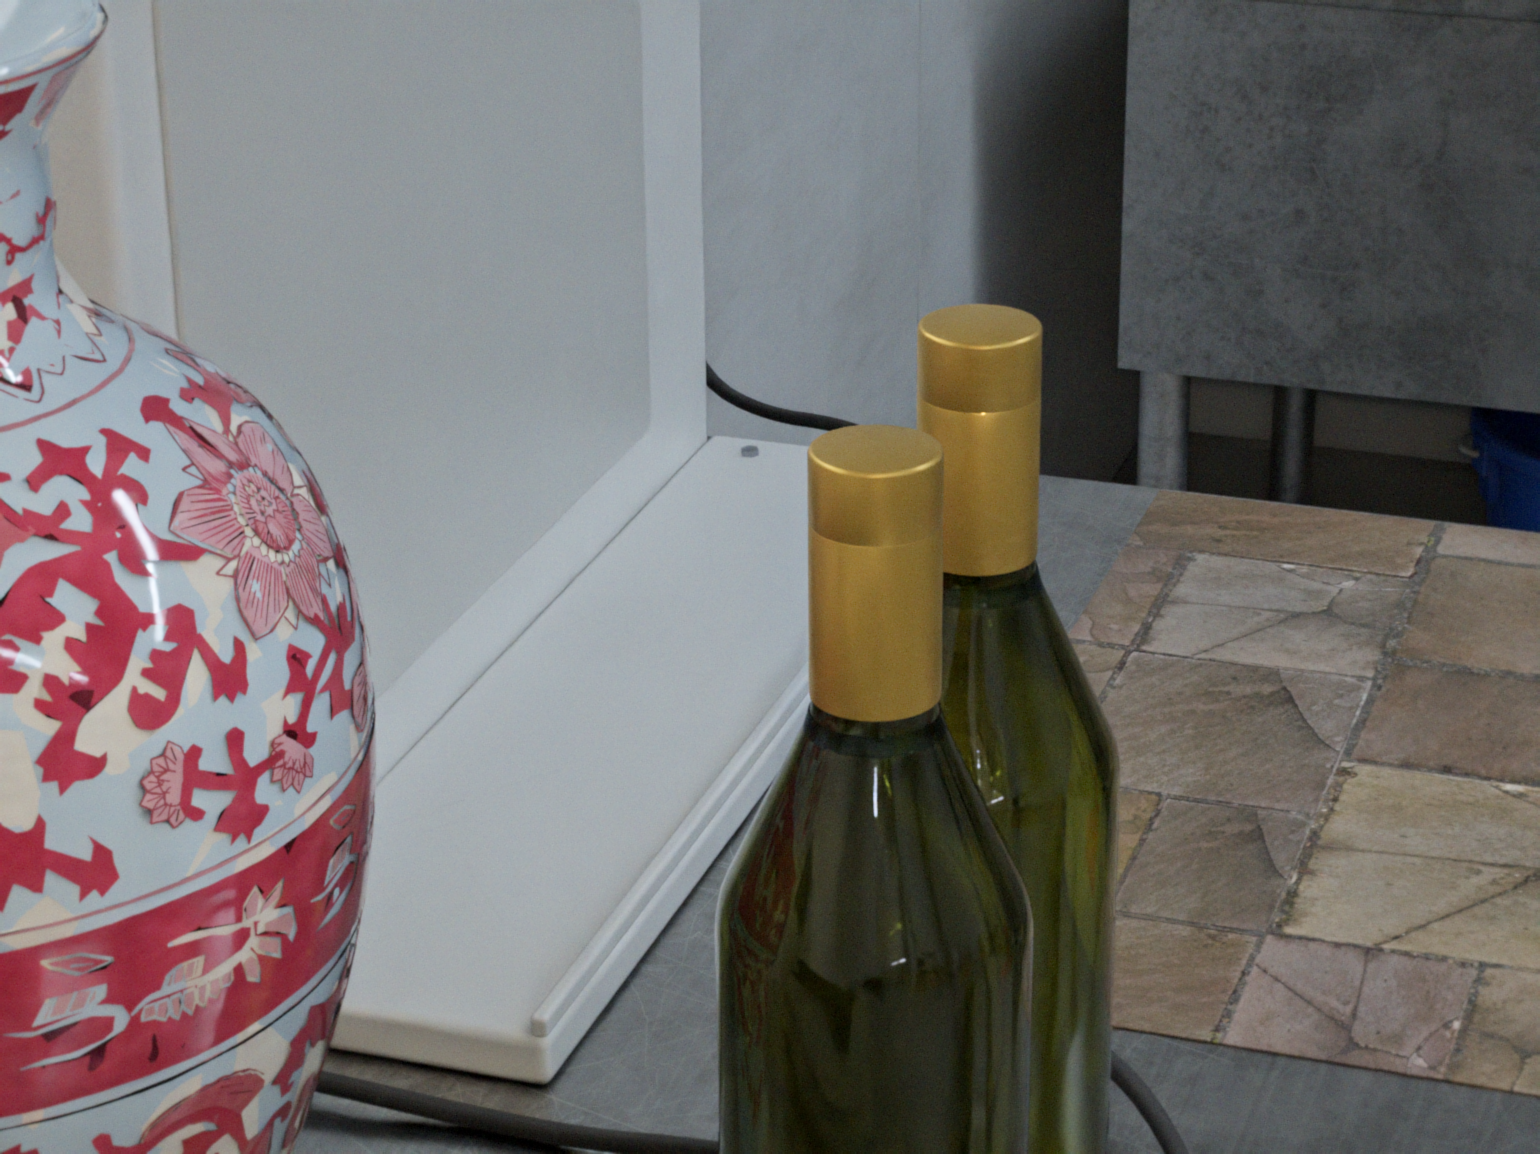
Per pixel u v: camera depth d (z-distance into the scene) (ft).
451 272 4.281
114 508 2.562
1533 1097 3.717
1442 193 8.362
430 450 4.286
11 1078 2.566
